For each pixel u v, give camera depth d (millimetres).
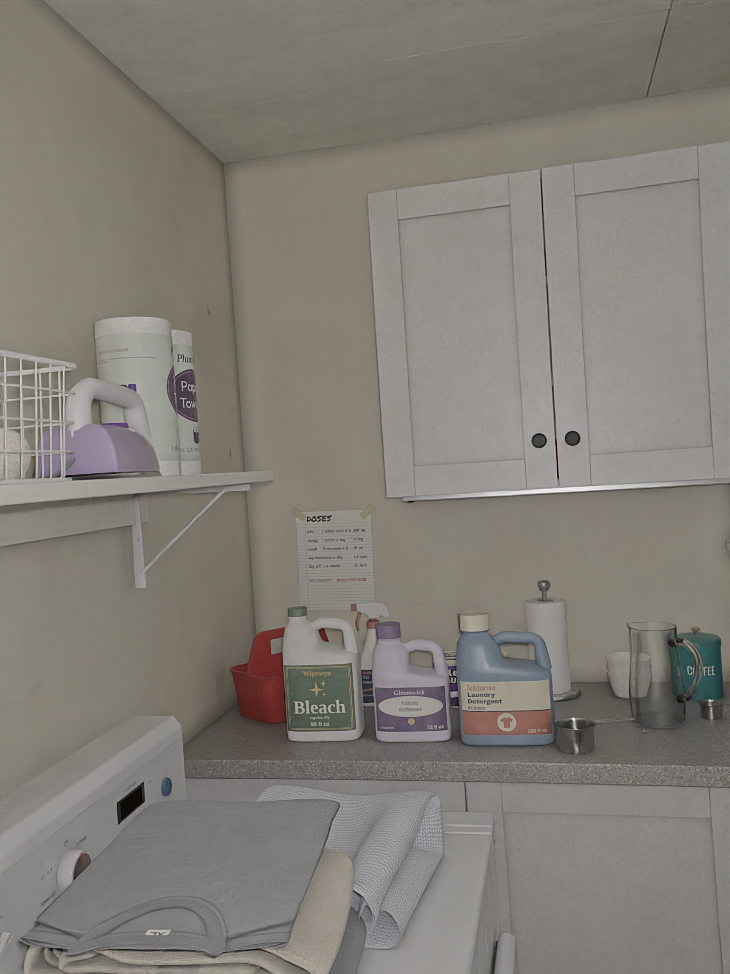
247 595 2425
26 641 1419
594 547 2267
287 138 2303
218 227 2380
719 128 2171
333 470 2411
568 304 1941
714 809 1672
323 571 2426
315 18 1712
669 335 1905
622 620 2258
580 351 1938
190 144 2224
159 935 870
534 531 2298
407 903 1136
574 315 1939
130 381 1491
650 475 1915
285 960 905
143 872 998
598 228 1930
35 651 1442
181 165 2159
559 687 2138
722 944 1678
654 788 1694
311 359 2414
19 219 1474
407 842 1193
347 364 2392
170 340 1549
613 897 1726
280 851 1016
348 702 1908
